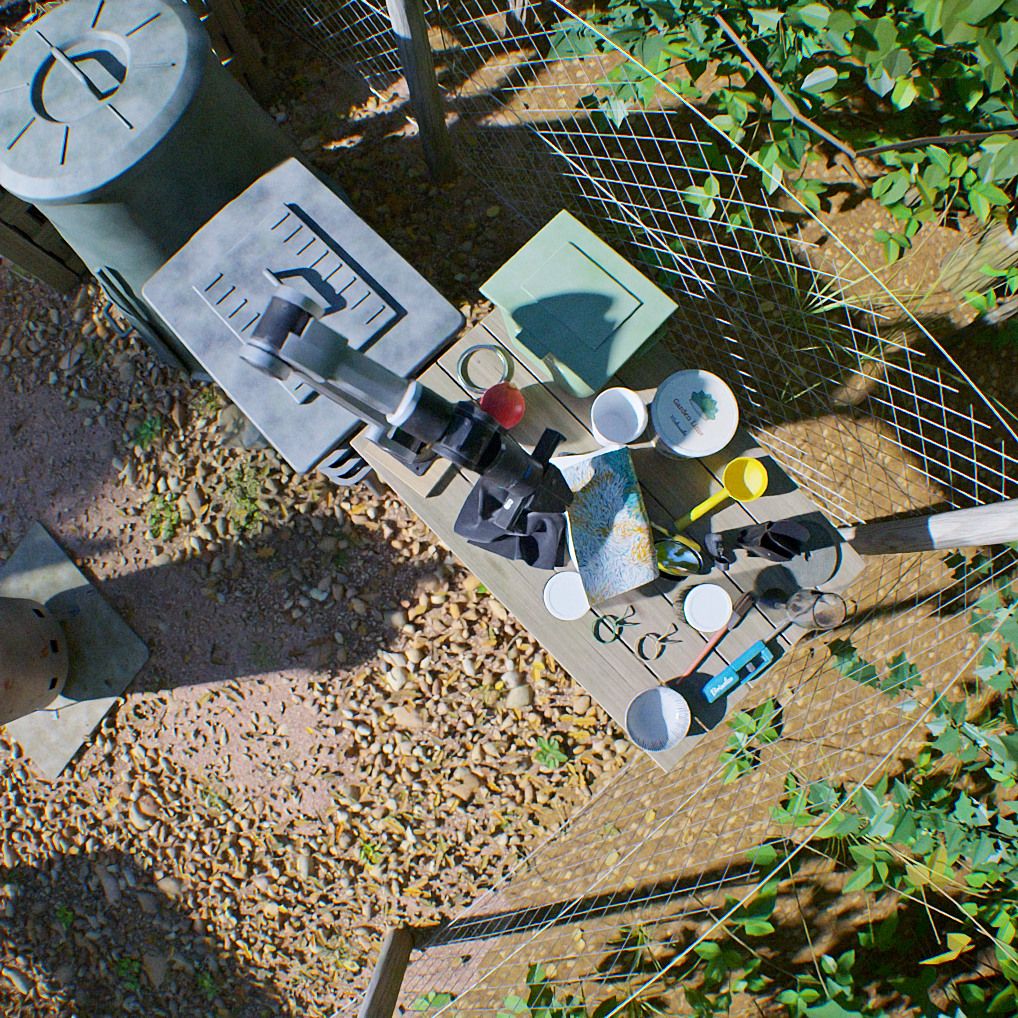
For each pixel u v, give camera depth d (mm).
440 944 1866
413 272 1201
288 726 1901
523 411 1085
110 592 1930
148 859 1881
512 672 1909
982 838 1266
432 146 1785
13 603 1684
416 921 1871
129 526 1931
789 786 1863
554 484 962
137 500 1950
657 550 1090
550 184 1993
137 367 1981
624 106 1323
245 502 1938
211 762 1897
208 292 1189
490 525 1082
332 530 1946
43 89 1065
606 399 1055
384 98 2000
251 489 1951
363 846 1897
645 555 1047
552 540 1096
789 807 1820
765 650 1091
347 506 1941
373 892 1860
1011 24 750
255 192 1214
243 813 1899
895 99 1339
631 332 937
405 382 783
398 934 1824
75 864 1895
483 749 1912
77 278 1965
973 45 1178
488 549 1118
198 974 1842
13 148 1056
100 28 1060
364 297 1183
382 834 1899
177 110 1071
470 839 1894
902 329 1748
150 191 1175
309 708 1902
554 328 938
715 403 1021
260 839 1870
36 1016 1857
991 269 1741
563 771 1903
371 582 1913
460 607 1923
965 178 1479
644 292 940
